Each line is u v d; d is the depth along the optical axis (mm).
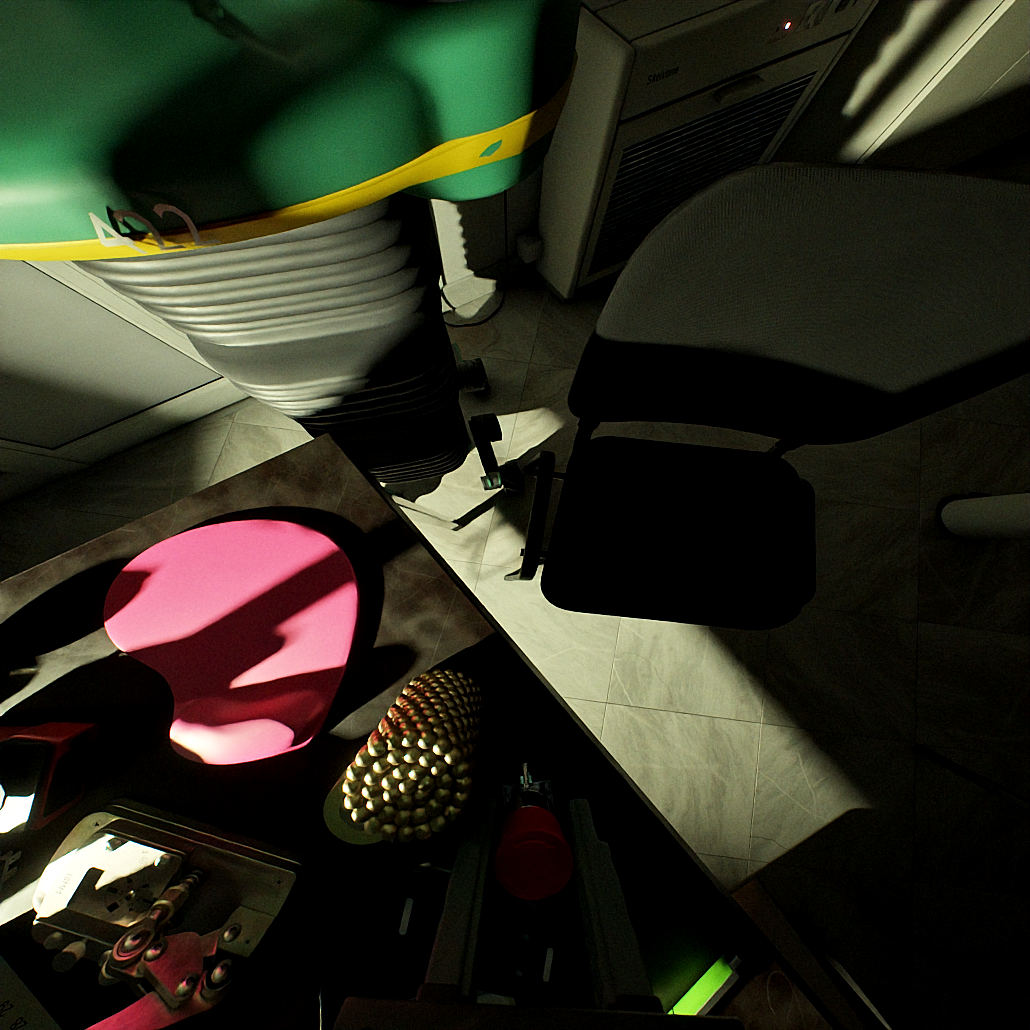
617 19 562
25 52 150
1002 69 788
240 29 156
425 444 543
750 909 663
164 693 239
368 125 169
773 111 870
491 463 800
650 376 427
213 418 1049
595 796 233
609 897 129
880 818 901
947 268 277
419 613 252
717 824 891
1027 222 244
